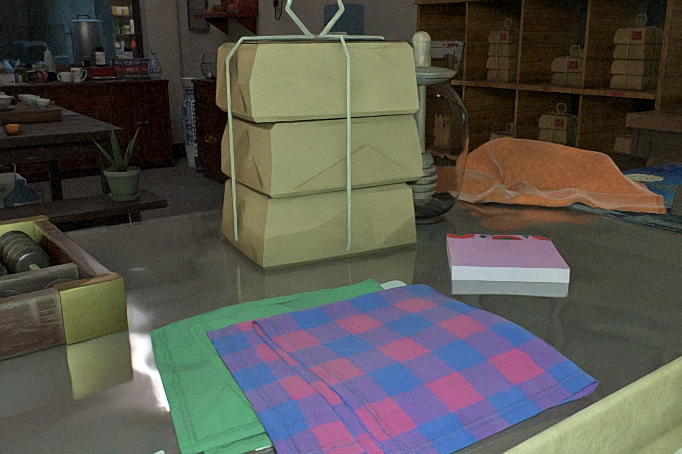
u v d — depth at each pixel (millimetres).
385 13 3761
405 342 326
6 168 5256
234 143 502
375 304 370
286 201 465
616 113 2534
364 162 480
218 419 280
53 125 3227
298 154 455
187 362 330
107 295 364
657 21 2477
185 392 304
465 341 323
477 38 2847
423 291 387
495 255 467
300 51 444
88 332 362
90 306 360
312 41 460
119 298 368
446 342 323
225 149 517
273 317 349
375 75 470
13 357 343
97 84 5494
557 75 2547
